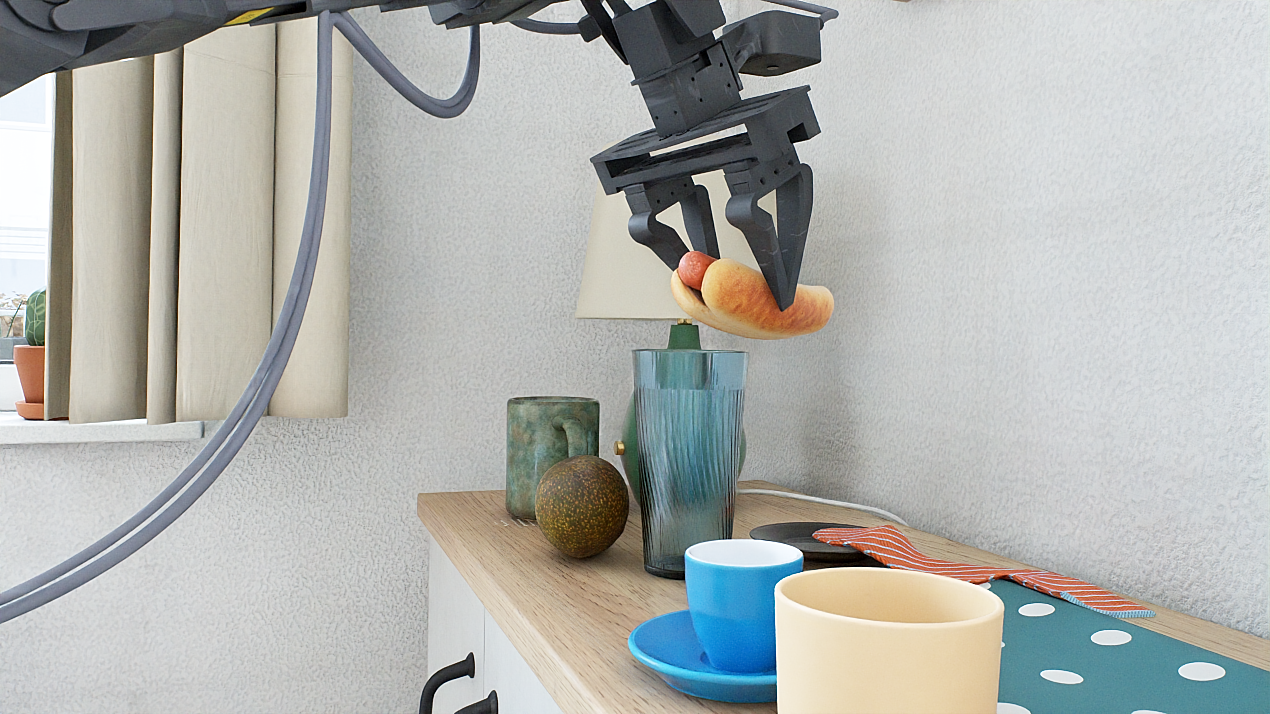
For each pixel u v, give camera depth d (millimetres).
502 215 1242
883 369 1014
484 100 1230
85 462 1093
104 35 350
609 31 561
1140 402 712
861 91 1056
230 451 377
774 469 1234
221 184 975
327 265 1028
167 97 937
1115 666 538
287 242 1030
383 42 1188
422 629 1222
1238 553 639
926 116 950
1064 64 783
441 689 993
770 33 578
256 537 1155
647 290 918
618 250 940
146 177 982
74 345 910
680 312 906
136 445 1110
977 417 877
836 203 1102
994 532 856
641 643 521
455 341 1226
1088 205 759
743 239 929
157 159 928
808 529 860
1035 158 813
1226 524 647
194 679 1136
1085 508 760
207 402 970
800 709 346
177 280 965
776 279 556
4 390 1183
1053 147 794
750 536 810
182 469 1126
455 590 921
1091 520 754
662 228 595
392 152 1195
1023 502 823
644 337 1309
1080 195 767
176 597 1128
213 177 968
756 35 580
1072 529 772
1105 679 521
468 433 1234
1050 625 604
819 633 337
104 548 355
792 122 509
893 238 999
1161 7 698
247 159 999
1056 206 790
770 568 491
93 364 924
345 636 1191
